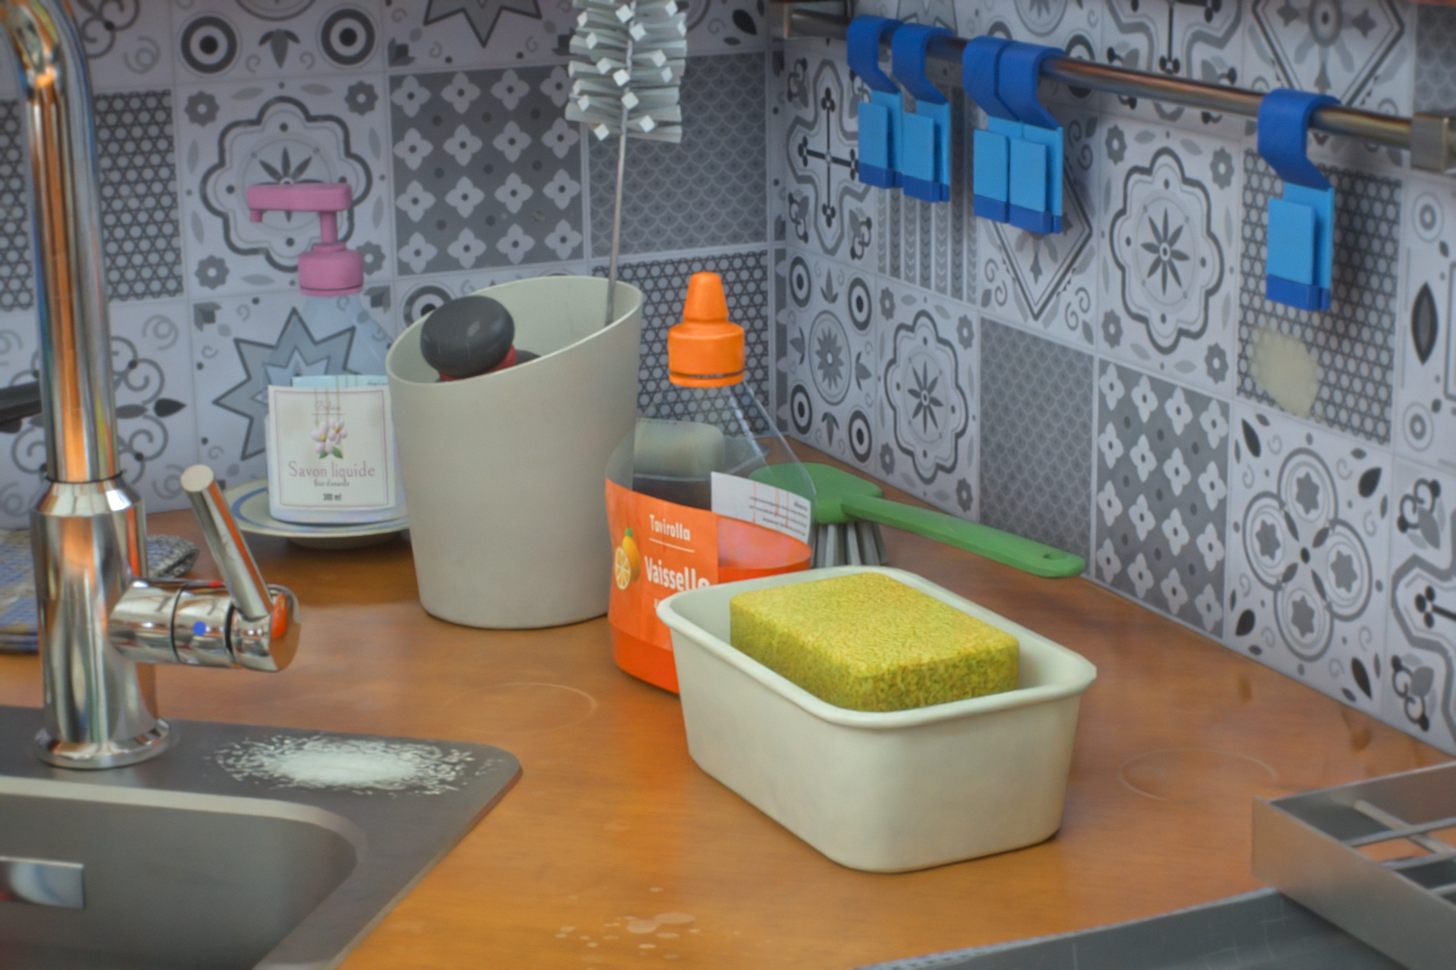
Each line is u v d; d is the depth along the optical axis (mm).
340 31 1458
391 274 1498
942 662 1010
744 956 930
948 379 1435
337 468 1392
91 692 1097
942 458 1451
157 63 1424
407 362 1307
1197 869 995
